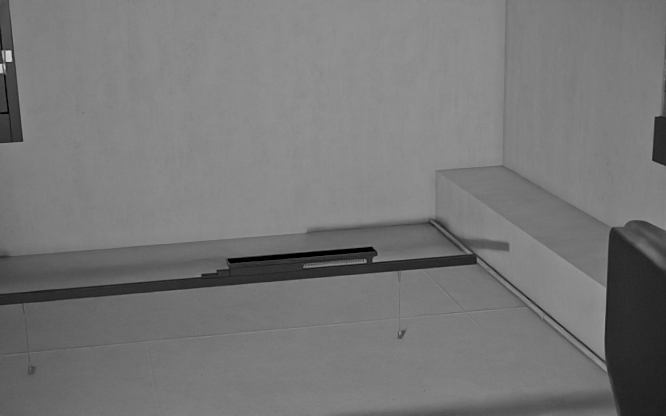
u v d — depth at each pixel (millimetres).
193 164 5586
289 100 5577
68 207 5546
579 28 4807
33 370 4139
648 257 84
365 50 5570
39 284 5115
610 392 3762
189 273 5184
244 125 5575
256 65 5507
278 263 4109
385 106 5660
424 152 5754
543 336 4265
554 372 3936
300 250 5467
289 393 3849
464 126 5751
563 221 4767
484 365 4018
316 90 5585
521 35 5447
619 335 91
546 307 4472
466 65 5669
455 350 4163
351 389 3861
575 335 4218
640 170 4370
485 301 4664
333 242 5577
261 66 5512
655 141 4112
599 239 4495
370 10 5523
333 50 5546
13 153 5438
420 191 5806
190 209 5643
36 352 4310
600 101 4663
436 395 3788
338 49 5548
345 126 5655
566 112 5003
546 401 3711
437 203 5795
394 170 5755
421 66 5635
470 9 5598
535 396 3752
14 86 5358
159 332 4463
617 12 4457
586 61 4764
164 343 4346
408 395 3796
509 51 5617
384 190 5774
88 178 5524
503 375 3927
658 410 83
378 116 5668
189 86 5483
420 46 5608
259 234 5733
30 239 5559
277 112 5583
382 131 5691
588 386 3814
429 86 5668
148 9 5359
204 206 5650
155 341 4370
